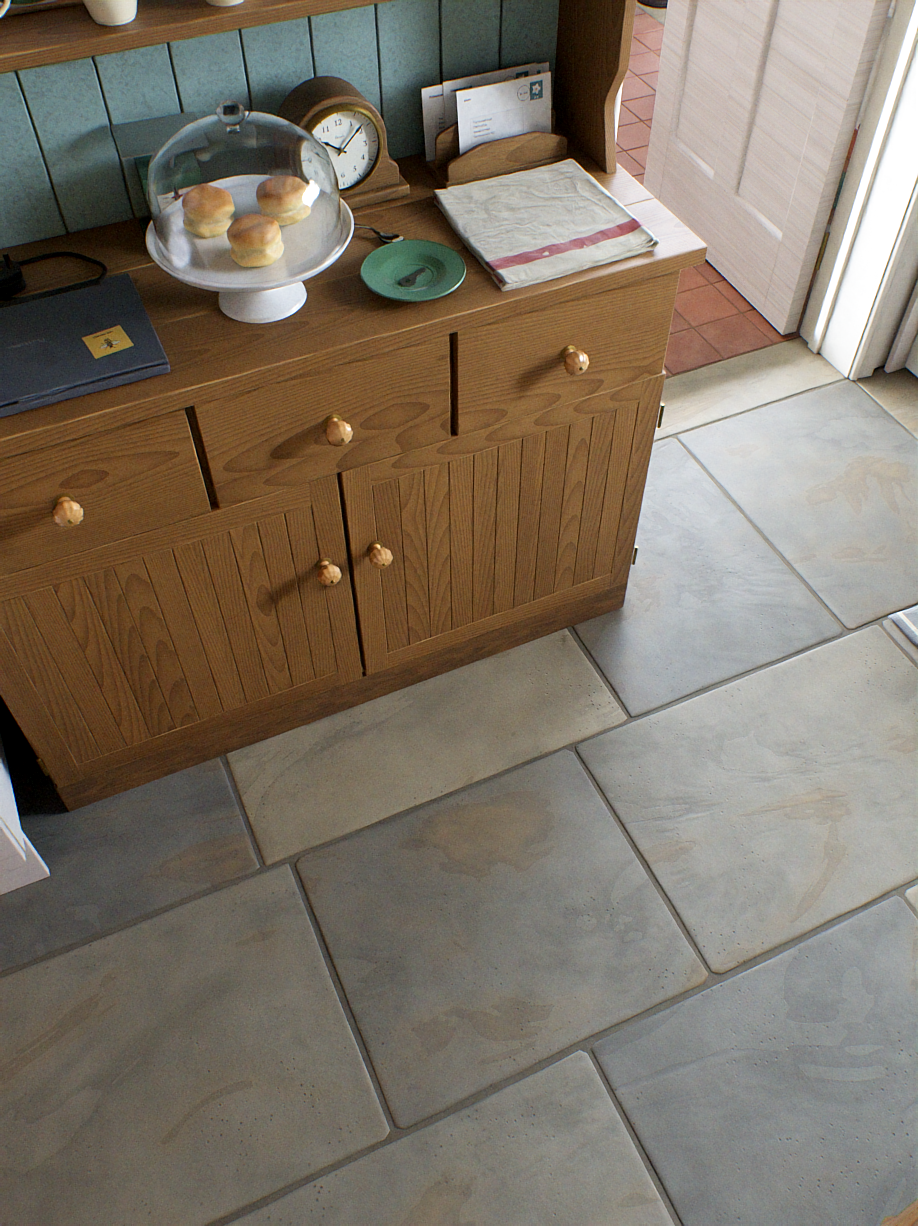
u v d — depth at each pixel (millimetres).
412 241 1531
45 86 1425
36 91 1424
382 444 1586
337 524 1669
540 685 2106
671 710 2067
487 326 1507
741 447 2549
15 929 1789
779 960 1751
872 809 1928
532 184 1643
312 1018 1693
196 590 1643
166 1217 1516
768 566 2305
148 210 1530
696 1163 1558
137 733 1834
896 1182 1541
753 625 2200
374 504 1673
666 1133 1584
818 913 1802
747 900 1817
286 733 2035
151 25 1268
